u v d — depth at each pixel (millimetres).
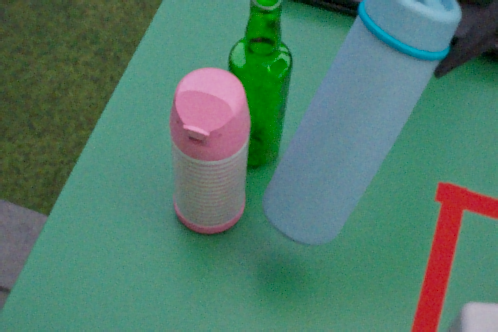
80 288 745
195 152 657
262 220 789
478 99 878
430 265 762
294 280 753
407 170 824
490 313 561
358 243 776
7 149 1852
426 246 774
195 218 757
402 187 812
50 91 1949
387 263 764
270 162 827
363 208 798
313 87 883
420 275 757
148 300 739
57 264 758
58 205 795
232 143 655
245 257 766
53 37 2048
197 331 723
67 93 1946
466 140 846
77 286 746
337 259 766
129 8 2108
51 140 1868
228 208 746
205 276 754
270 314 733
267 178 816
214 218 752
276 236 779
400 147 840
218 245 773
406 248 773
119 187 808
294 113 863
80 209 792
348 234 781
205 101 637
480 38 551
